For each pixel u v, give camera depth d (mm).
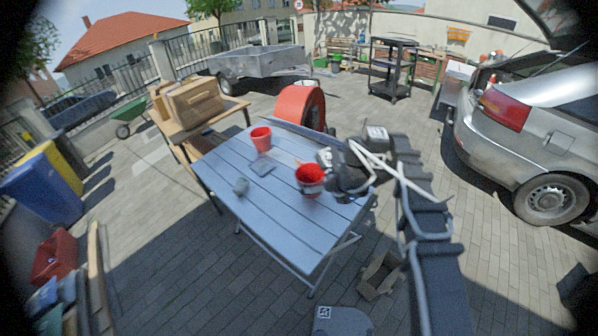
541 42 1986
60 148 1587
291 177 766
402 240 1206
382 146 289
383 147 290
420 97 3125
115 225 1382
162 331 773
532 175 876
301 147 911
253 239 1236
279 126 1082
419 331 117
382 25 4360
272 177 774
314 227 593
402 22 3951
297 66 3216
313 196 664
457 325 100
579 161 591
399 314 844
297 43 6206
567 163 656
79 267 996
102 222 1402
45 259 880
